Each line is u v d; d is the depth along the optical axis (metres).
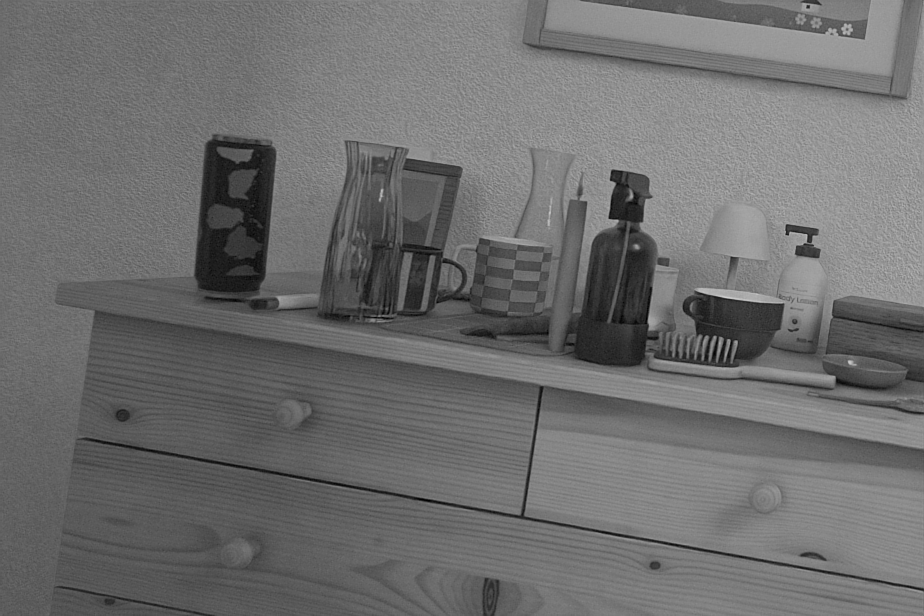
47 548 1.649
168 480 1.111
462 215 1.598
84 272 1.648
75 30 1.653
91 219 1.648
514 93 1.593
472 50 1.599
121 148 1.645
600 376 1.048
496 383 1.083
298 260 1.619
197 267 1.128
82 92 1.651
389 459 1.091
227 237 1.123
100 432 1.118
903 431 1.022
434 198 1.505
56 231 1.653
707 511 1.063
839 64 1.538
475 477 1.084
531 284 1.333
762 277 1.559
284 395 1.101
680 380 1.072
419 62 1.606
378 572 1.091
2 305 1.659
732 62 1.541
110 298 1.092
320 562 1.097
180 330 1.112
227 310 1.084
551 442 1.077
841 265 1.549
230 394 1.106
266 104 1.626
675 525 1.066
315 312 1.153
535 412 1.079
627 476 1.070
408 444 1.090
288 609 1.099
